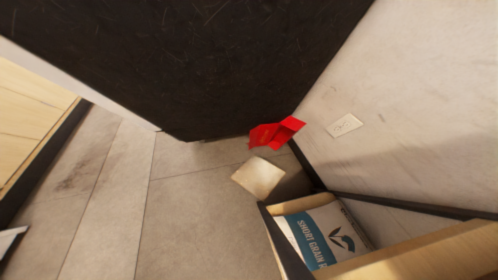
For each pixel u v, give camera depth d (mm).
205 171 700
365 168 353
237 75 320
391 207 317
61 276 460
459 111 184
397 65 231
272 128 528
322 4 213
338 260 339
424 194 250
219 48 248
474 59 163
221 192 632
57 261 484
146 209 589
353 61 299
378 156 310
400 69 229
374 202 345
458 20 165
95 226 550
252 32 232
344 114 364
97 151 783
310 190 632
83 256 492
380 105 275
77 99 938
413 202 258
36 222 561
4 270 470
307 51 295
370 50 262
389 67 242
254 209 586
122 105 345
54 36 184
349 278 133
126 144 814
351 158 387
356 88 311
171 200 611
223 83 336
